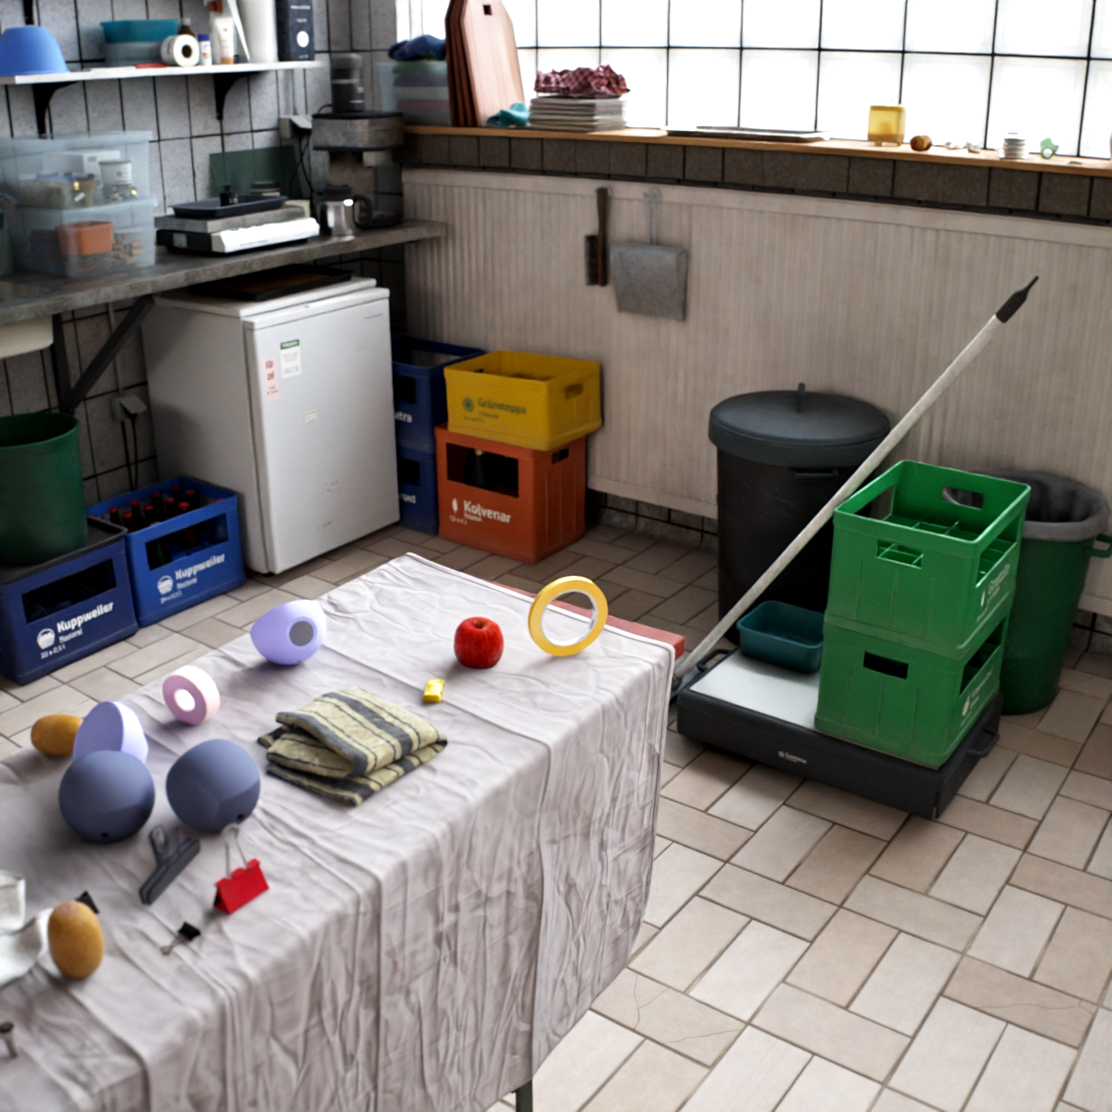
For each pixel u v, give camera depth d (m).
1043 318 2.930
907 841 2.453
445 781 1.328
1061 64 2.932
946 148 3.126
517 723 1.444
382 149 3.719
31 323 2.876
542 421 3.575
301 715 1.399
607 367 3.774
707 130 3.300
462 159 3.818
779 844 2.455
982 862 2.380
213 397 3.540
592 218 3.633
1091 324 2.862
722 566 3.251
